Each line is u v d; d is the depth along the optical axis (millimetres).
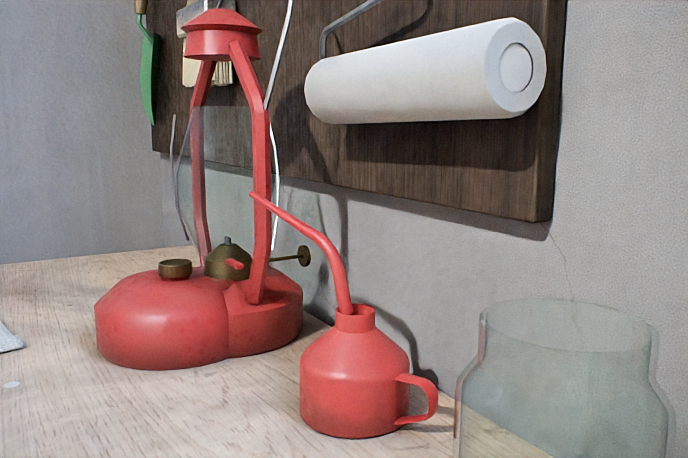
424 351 505
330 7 549
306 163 615
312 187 650
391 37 474
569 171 366
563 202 372
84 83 1090
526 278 402
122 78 1122
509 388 424
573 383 377
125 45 1116
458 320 465
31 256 1088
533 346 402
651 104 318
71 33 1067
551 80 357
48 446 377
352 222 586
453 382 476
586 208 358
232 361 510
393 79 381
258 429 399
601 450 363
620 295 343
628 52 327
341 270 411
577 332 371
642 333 334
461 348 464
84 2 1070
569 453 384
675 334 318
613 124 338
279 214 439
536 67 337
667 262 318
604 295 352
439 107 359
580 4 350
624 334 343
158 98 1079
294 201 691
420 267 500
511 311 416
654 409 331
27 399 439
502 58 324
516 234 407
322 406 388
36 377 476
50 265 836
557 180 374
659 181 318
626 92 330
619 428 351
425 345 503
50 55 1055
